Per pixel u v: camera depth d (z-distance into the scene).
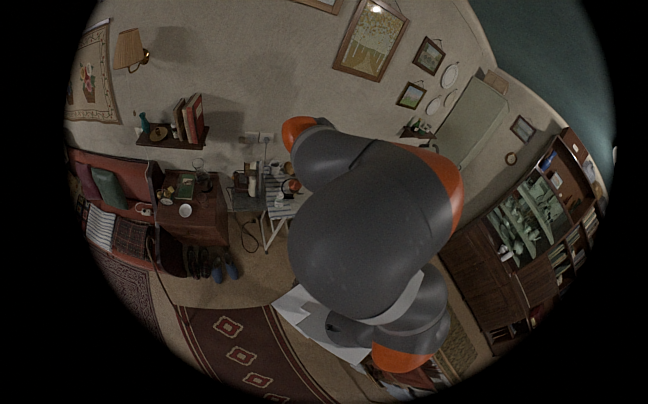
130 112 0.383
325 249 0.094
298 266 0.098
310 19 0.591
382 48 0.802
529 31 0.399
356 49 0.758
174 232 0.564
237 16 0.461
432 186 0.120
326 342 0.261
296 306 0.801
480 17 0.752
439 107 1.422
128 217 0.359
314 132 0.301
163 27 0.307
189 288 0.501
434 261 1.508
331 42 0.698
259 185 0.682
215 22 0.432
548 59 0.396
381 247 0.093
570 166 0.480
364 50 0.776
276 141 0.963
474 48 1.058
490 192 1.472
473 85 1.299
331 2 0.560
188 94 0.553
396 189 0.118
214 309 0.483
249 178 0.686
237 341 0.327
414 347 0.084
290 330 0.600
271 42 0.596
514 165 1.231
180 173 0.746
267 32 0.560
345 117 1.051
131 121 0.408
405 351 0.084
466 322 0.651
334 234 0.098
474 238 1.209
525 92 1.097
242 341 0.348
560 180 0.566
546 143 0.849
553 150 0.692
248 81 0.665
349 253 0.092
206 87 0.583
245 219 1.280
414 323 0.095
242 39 0.534
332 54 0.741
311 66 0.745
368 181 0.129
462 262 1.228
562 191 0.530
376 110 1.116
